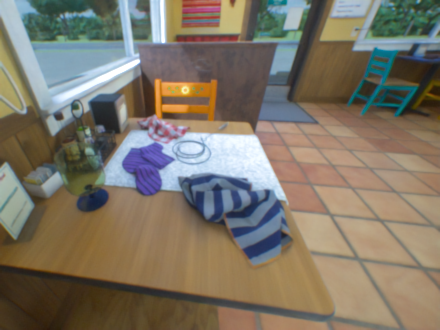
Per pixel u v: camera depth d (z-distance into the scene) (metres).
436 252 1.120
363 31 2.671
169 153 0.700
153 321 0.530
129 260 0.384
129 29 1.476
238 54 1.332
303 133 2.383
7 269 0.387
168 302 0.566
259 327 0.860
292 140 2.236
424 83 2.607
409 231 1.235
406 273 1.029
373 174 1.706
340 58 2.894
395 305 0.914
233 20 2.853
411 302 0.922
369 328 0.848
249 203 0.467
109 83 1.116
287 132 2.404
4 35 0.532
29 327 0.692
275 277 0.353
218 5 2.776
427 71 2.564
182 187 0.520
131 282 0.351
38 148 0.672
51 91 0.771
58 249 0.406
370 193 1.517
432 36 2.626
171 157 0.671
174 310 0.550
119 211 0.487
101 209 0.494
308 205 1.428
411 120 2.638
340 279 1.011
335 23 2.682
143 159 0.662
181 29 3.026
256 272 0.361
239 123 0.914
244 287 0.340
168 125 0.902
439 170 1.734
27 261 0.386
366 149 2.045
